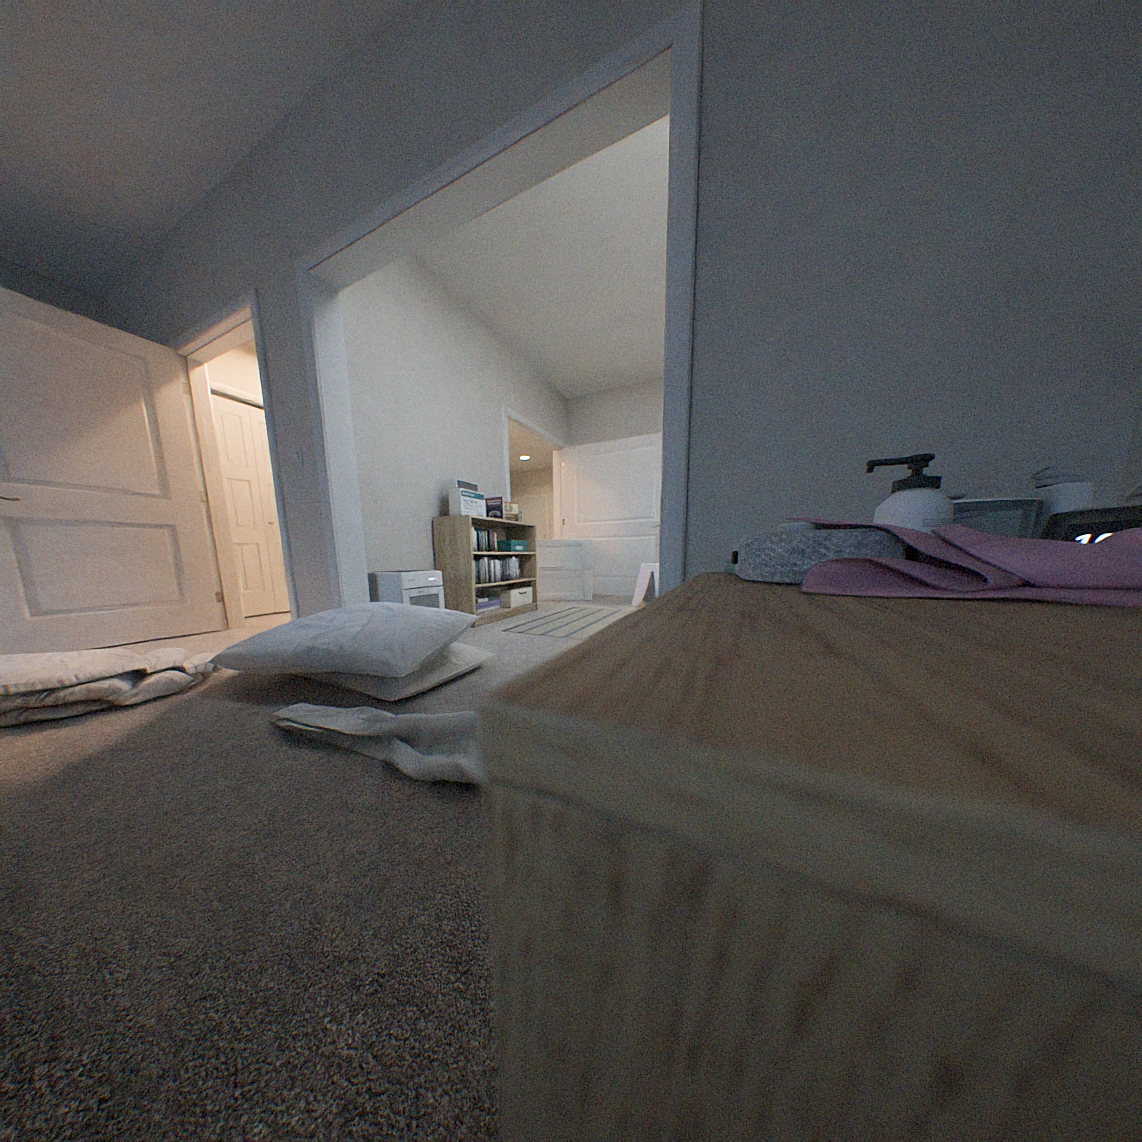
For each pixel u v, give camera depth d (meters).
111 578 1.753
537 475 6.880
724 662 0.082
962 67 0.620
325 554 1.605
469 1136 0.264
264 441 2.662
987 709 0.056
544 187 1.609
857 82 0.677
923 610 0.151
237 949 0.393
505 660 1.470
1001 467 0.665
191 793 0.657
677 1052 0.054
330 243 1.307
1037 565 0.206
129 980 0.365
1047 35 0.577
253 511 2.620
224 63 1.194
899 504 0.358
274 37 1.136
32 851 0.530
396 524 1.962
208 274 1.700
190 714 0.993
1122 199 0.568
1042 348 0.624
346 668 1.024
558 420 3.618
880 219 0.689
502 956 0.069
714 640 0.103
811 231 0.736
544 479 6.827
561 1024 0.064
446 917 0.425
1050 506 0.496
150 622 1.876
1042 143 0.594
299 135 1.320
